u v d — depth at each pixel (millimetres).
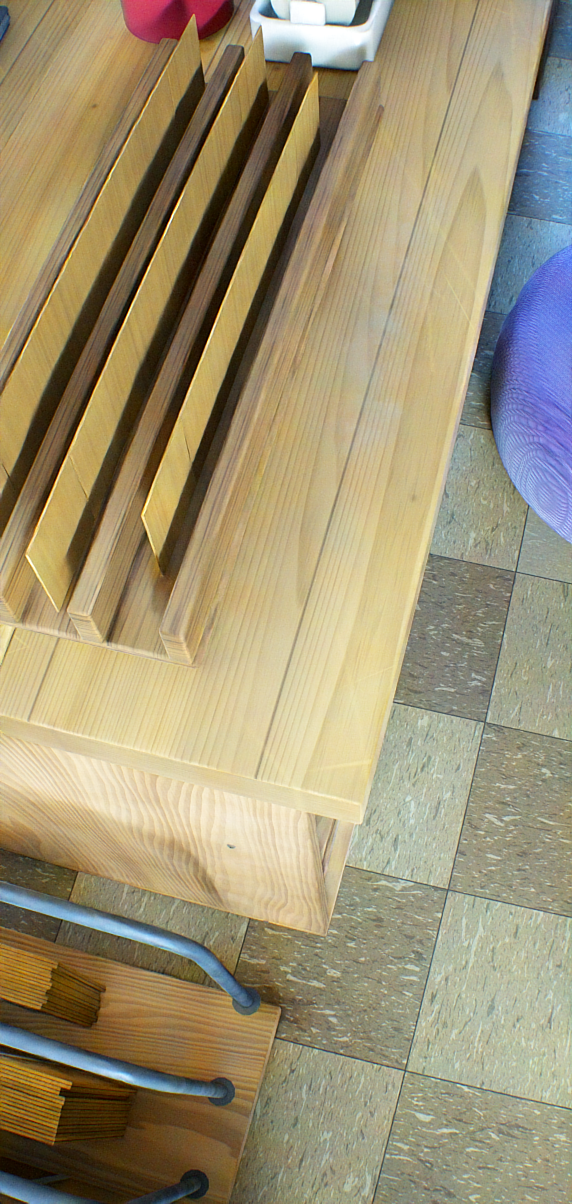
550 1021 1285
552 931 1332
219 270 594
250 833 852
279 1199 1215
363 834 1401
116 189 608
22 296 647
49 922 1374
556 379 1467
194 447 555
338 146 632
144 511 499
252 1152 1240
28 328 585
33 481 541
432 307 624
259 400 554
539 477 1506
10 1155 1215
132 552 550
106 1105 1110
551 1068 1260
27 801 986
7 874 1404
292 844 848
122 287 593
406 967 1325
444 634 1514
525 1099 1247
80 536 554
